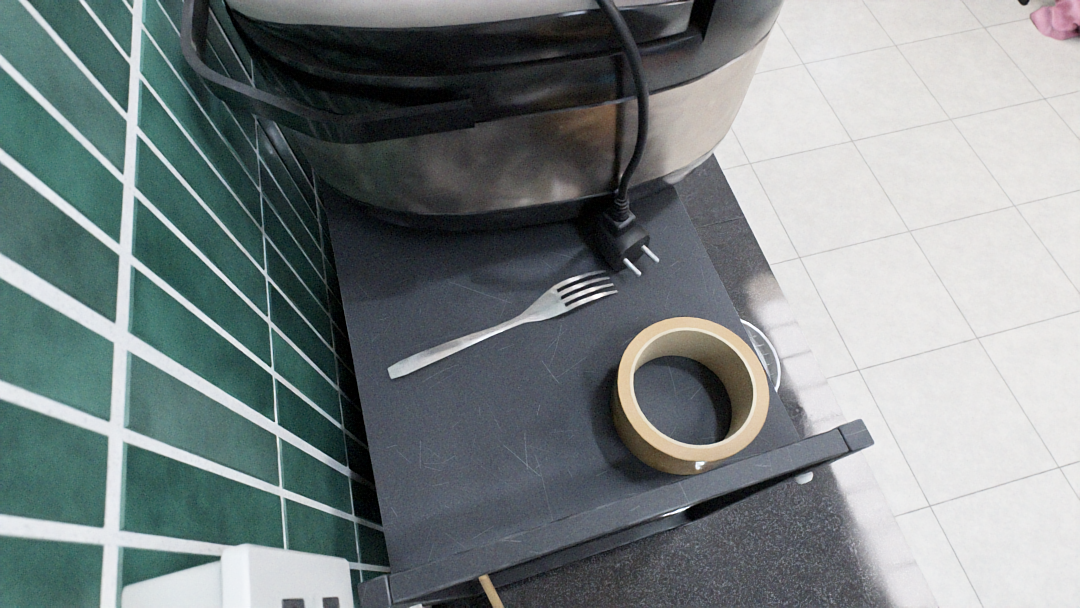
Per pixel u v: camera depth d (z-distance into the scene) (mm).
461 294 465
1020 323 1818
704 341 409
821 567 735
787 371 847
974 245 1940
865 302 1850
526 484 402
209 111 380
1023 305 1844
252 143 456
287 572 229
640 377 435
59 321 199
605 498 398
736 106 422
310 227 572
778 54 2323
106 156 251
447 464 408
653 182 437
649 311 458
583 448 412
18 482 167
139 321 245
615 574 732
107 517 201
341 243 486
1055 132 2148
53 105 224
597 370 437
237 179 401
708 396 429
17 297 183
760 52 384
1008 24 2395
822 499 770
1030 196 2025
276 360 394
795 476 407
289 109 314
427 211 418
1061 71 2281
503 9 277
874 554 741
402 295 465
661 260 478
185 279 294
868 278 1887
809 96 2227
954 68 2289
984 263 1910
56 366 192
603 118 357
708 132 417
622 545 746
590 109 347
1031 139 2134
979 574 1512
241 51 481
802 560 738
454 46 292
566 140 367
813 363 852
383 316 457
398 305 461
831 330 1808
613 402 407
